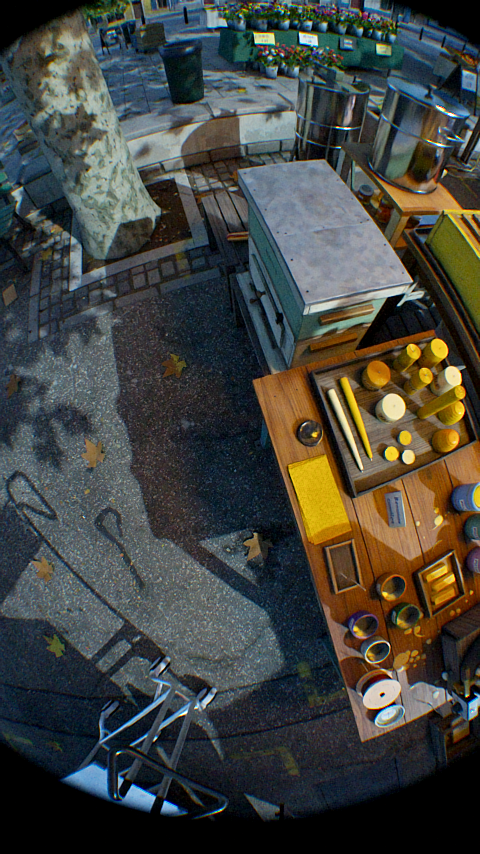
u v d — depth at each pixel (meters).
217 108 1.834
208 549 1.462
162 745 1.071
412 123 0.679
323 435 0.823
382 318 1.386
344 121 1.236
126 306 1.862
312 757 1.018
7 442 1.639
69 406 1.691
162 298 1.865
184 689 1.222
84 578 1.415
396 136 0.768
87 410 1.681
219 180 2.199
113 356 1.768
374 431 0.815
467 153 2.231
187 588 1.405
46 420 1.672
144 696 1.198
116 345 1.787
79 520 1.509
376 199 1.290
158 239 2.013
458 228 0.723
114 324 1.829
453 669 0.530
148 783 0.913
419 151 0.765
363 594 0.698
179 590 1.402
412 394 0.837
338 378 0.859
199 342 1.771
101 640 1.307
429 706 0.551
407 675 0.604
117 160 1.455
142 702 1.184
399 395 0.840
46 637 1.283
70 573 1.422
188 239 1.999
